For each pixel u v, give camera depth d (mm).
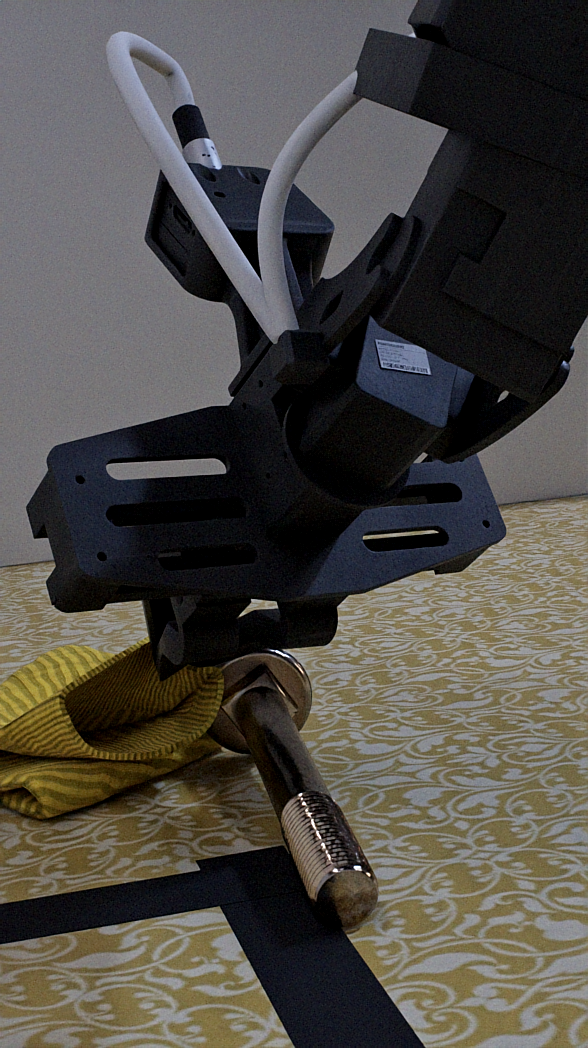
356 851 414
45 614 814
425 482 491
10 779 508
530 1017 352
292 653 695
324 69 964
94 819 503
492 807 486
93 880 452
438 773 522
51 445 953
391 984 374
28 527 956
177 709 554
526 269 365
